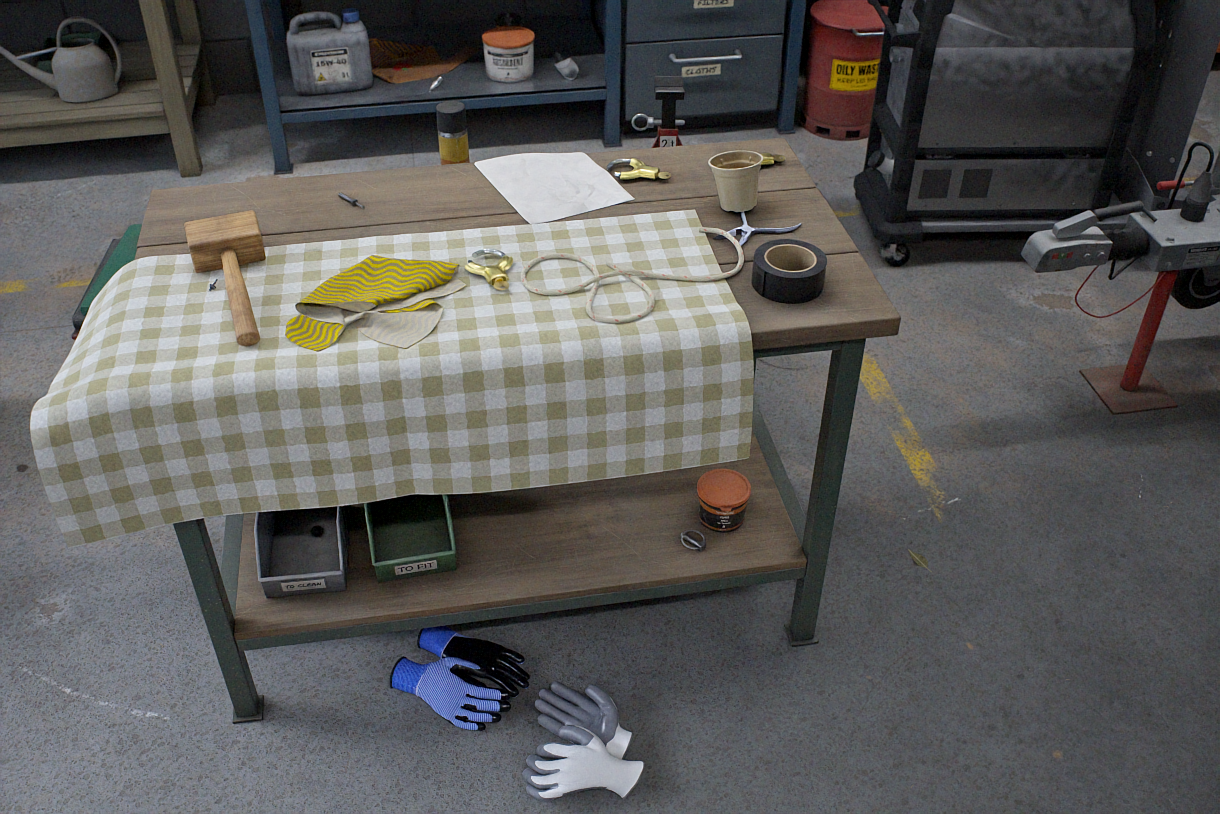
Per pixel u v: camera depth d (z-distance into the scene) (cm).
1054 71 306.7
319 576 206.9
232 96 429.7
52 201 369.8
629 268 191.3
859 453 277.8
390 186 213.0
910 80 307.0
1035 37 301.2
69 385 170.9
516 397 174.6
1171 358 307.4
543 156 221.9
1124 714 220.1
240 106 423.1
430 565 212.7
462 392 172.8
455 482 181.4
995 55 303.4
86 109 366.9
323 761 212.0
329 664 229.0
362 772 210.3
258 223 202.9
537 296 184.8
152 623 236.6
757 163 199.8
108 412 165.3
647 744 215.3
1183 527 258.8
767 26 382.0
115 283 189.9
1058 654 231.4
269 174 383.1
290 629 205.9
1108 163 323.8
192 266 191.5
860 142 402.2
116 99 372.5
